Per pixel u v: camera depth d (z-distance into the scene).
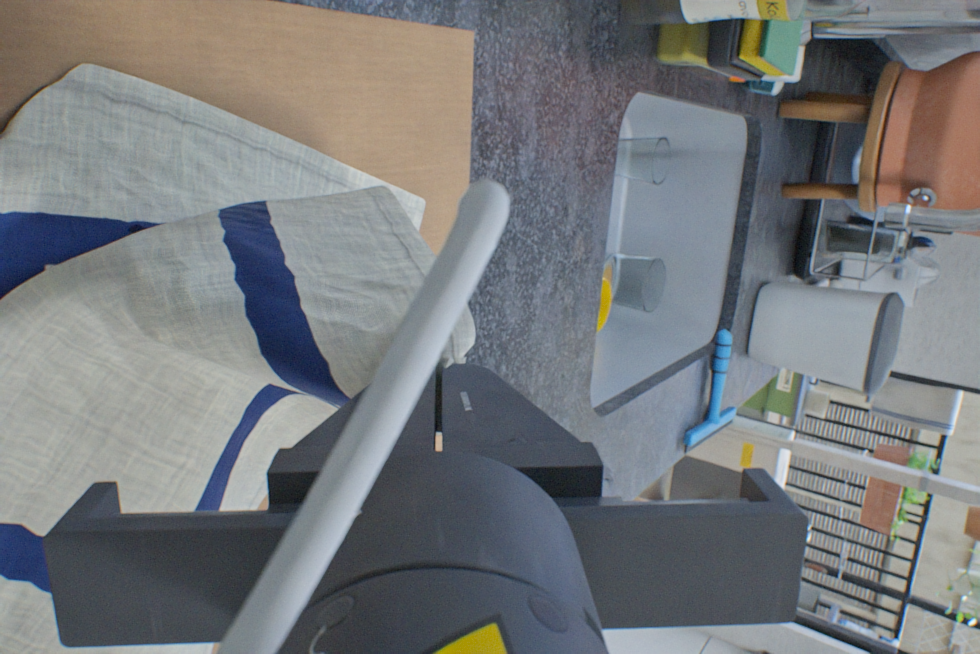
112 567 0.144
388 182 0.404
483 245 0.072
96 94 0.265
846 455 3.185
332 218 0.291
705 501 0.165
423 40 0.405
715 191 1.061
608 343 1.005
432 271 0.071
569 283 0.617
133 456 0.274
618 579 0.151
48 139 0.251
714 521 0.149
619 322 1.118
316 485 0.068
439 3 0.417
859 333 1.059
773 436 3.361
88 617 0.146
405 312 0.247
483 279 0.508
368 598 0.100
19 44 0.244
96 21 0.262
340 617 0.098
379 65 0.381
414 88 0.406
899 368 1.861
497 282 0.524
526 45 0.496
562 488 0.157
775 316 1.128
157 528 0.143
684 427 0.970
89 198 0.267
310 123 0.351
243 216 0.278
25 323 0.241
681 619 0.155
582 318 0.650
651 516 0.148
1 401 0.247
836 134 1.289
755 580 0.153
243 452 0.321
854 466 3.168
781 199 1.166
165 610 0.147
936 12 0.685
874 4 0.950
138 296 0.239
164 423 0.277
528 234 0.546
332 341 0.241
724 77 0.835
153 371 0.273
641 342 1.030
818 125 1.283
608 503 0.156
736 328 1.091
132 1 0.271
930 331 1.811
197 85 0.299
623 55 0.618
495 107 0.481
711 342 1.055
